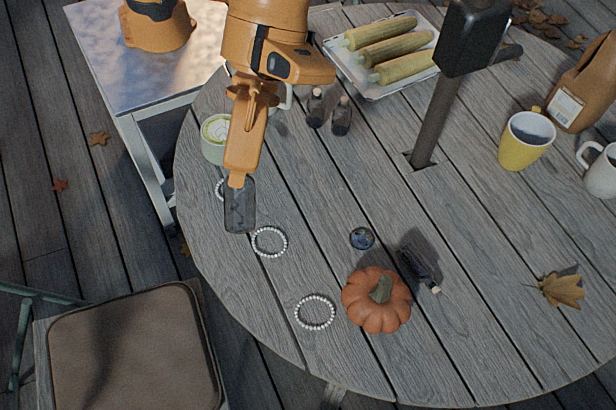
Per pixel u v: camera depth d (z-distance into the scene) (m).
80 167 1.924
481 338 0.910
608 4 2.502
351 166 1.089
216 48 1.354
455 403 0.853
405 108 1.176
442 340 0.906
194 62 1.326
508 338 0.925
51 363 1.086
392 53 1.210
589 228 1.031
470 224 1.027
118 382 1.055
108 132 2.012
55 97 2.092
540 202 1.059
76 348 1.089
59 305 1.655
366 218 1.043
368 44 1.237
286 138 1.121
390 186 1.066
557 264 0.989
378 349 0.894
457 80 0.884
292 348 0.889
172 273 1.722
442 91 0.911
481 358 0.892
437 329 0.915
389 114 1.166
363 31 1.223
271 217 1.019
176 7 1.287
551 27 2.407
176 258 1.749
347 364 0.879
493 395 0.862
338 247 0.990
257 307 0.924
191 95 1.301
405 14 1.318
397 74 1.174
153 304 1.143
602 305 0.950
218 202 1.033
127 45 1.343
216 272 0.956
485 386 0.869
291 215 1.023
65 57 2.206
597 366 0.893
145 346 1.093
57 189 1.869
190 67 1.316
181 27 1.329
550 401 1.556
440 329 0.916
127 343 1.095
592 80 1.032
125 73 1.298
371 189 1.061
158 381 1.059
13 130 2.002
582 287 0.966
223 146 1.021
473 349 0.900
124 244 1.771
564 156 1.126
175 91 1.273
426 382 0.869
